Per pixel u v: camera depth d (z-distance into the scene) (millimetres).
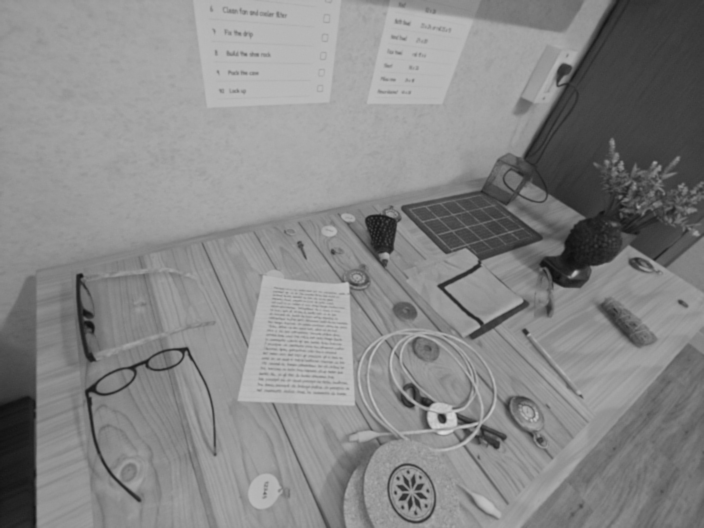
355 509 324
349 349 486
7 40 345
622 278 744
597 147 912
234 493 340
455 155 889
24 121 394
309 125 597
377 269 620
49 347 412
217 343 456
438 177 916
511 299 605
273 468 362
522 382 499
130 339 437
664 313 681
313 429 398
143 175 505
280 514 335
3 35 341
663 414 1390
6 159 408
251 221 675
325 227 678
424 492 336
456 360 502
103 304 467
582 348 571
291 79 525
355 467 377
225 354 446
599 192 937
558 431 453
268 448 375
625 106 841
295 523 332
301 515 337
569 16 762
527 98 854
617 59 829
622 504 1105
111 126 442
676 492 1166
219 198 600
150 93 441
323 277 580
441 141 820
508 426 445
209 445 367
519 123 948
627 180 688
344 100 601
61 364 400
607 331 613
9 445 607
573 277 665
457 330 543
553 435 448
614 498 1114
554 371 525
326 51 524
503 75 778
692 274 1658
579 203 986
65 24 359
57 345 416
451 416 427
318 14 483
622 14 796
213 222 628
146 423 371
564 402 487
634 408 1385
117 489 326
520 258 729
